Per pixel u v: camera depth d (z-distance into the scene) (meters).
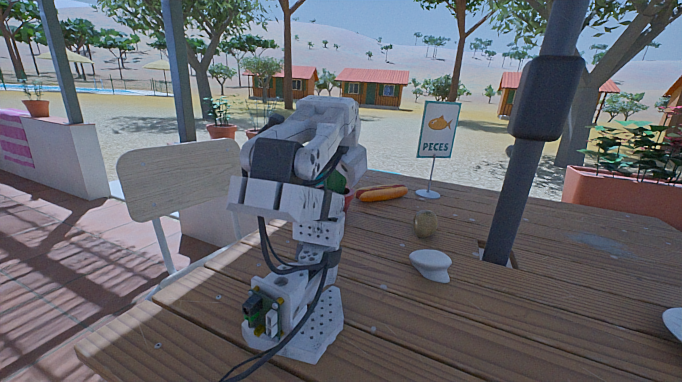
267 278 0.245
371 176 0.843
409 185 0.780
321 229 0.283
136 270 1.438
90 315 1.147
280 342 0.225
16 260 1.454
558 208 0.681
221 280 0.346
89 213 2.011
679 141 0.785
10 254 1.499
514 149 0.397
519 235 0.521
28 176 2.569
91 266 1.445
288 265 0.249
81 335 1.055
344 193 0.550
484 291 0.358
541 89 0.347
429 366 0.252
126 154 0.648
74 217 1.940
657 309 0.346
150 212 0.701
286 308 0.224
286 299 0.221
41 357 0.964
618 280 0.401
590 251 0.479
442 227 0.533
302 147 0.182
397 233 0.497
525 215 0.619
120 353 0.245
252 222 1.515
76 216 1.959
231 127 1.478
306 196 0.168
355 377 0.238
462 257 0.434
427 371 0.247
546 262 0.436
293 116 0.238
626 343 0.292
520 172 0.392
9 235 1.672
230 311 0.299
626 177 0.922
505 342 0.283
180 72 1.494
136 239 1.720
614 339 0.296
